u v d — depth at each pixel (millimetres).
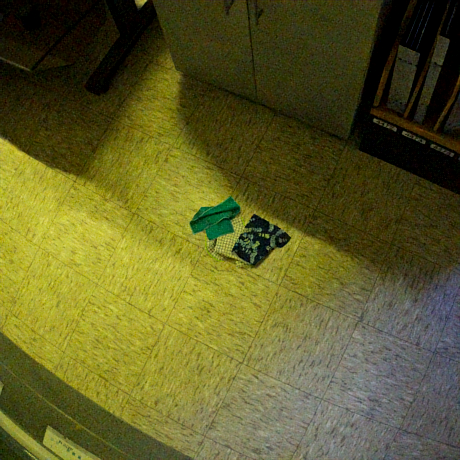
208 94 1998
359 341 1651
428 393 1576
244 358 1634
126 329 1666
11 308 1679
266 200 1836
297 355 1637
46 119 1971
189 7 1483
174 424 1545
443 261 1747
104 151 1912
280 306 1698
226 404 1575
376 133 1724
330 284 1725
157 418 1551
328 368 1619
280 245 1773
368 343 1648
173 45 1761
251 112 1966
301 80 1597
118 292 1714
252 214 1817
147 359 1629
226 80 1833
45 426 1060
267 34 1442
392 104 1581
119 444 1334
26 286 1713
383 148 1798
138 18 1969
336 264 1750
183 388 1594
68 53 1850
